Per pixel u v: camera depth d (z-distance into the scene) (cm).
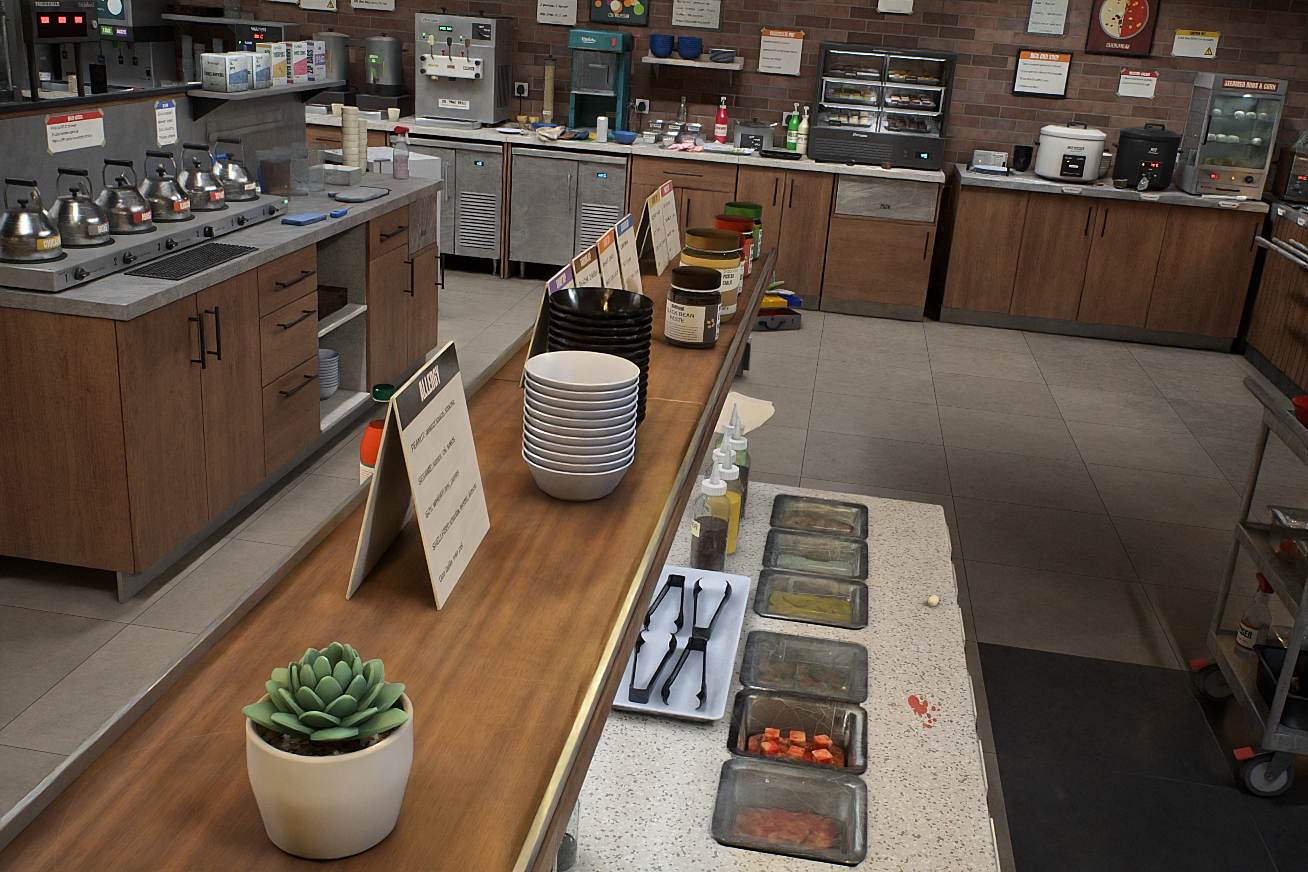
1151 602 407.3
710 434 131.9
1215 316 729.5
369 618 85.8
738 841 135.3
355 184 535.6
